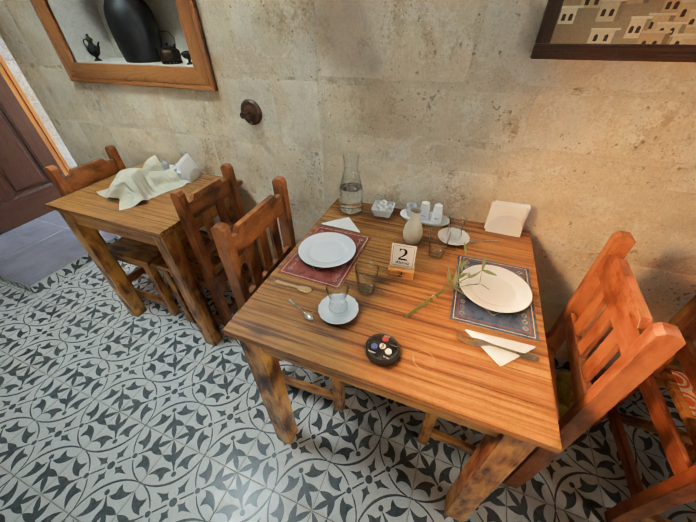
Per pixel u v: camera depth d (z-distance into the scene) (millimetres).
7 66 2274
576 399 824
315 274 966
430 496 1126
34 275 2011
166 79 1343
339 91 1125
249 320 827
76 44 1482
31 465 1222
